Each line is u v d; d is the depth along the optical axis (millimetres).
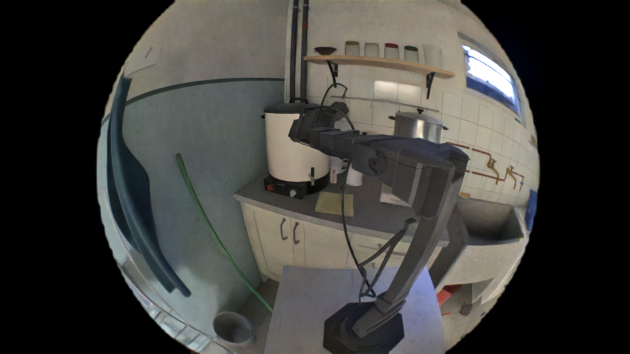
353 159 200
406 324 318
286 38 1139
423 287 427
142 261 395
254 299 1200
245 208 1052
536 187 516
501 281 536
